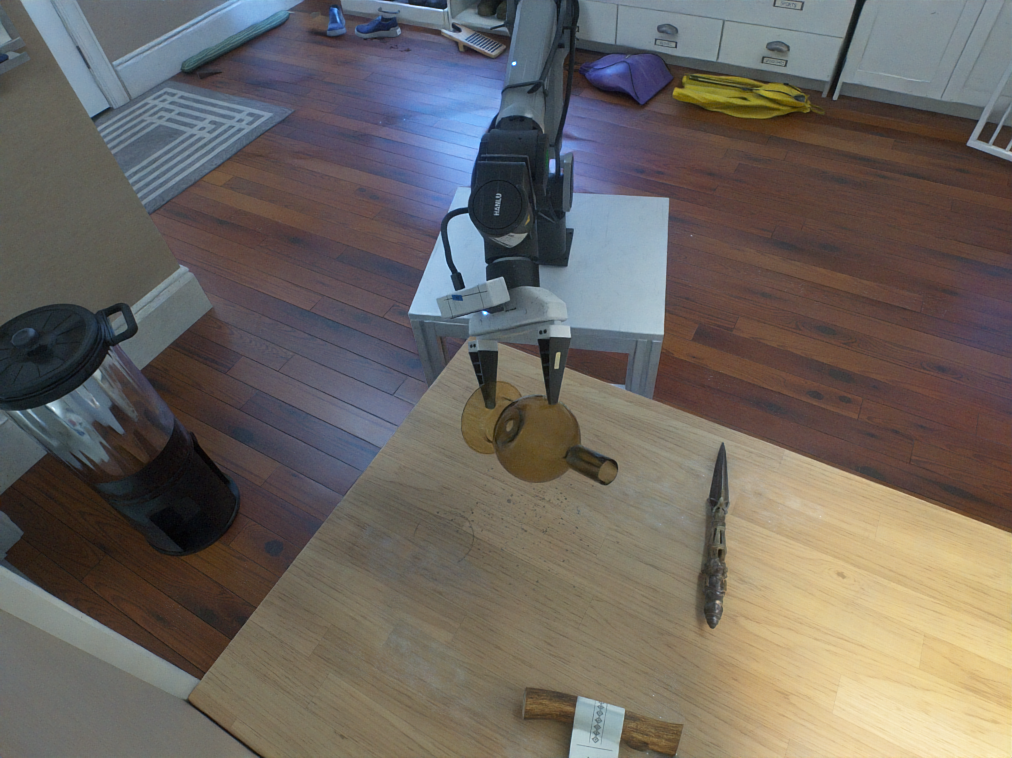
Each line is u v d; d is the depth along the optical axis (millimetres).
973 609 645
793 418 1710
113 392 1193
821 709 597
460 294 641
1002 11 2239
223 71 3323
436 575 707
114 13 2987
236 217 2469
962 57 2390
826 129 2600
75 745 249
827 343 1870
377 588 702
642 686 621
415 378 1887
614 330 987
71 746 245
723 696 610
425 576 707
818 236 2177
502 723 608
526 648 651
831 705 599
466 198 1233
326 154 2721
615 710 590
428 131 2786
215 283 2224
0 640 337
